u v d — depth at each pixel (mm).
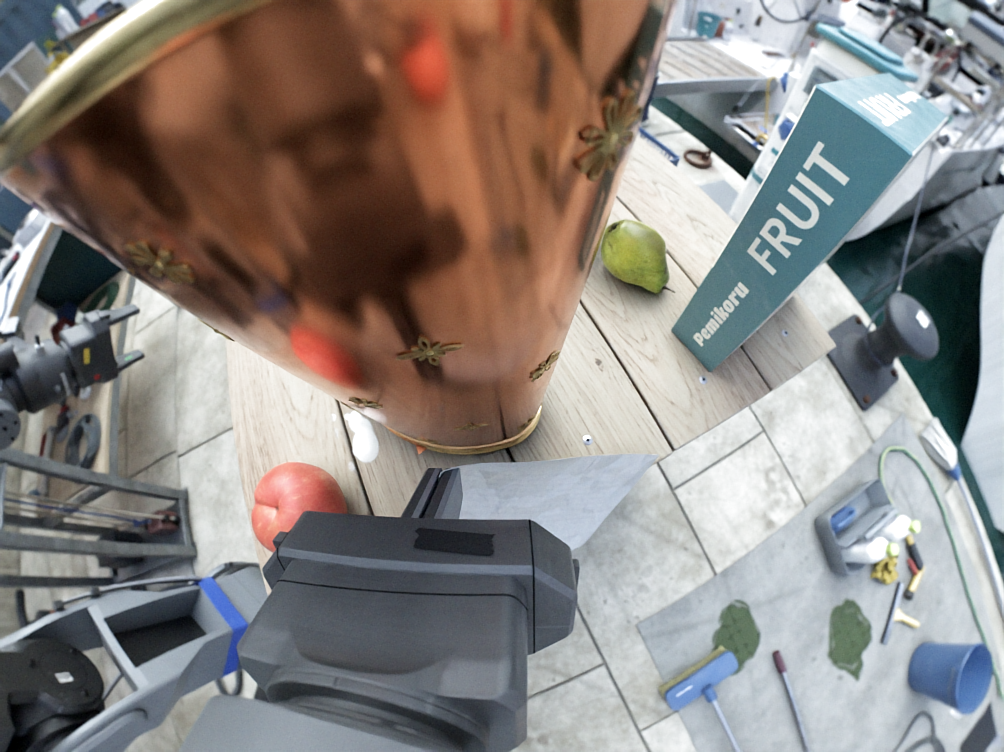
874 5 2072
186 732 825
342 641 80
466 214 60
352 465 331
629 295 377
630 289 380
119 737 172
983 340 1393
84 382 346
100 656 919
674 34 2825
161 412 1349
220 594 412
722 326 287
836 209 145
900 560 876
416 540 115
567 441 325
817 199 152
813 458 1075
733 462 1104
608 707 860
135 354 441
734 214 1415
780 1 2194
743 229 213
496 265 77
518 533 117
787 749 704
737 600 934
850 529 927
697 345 332
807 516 1000
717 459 1114
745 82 2149
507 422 232
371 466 329
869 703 699
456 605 93
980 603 711
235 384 375
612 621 962
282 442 344
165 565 1056
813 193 152
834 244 158
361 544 113
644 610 964
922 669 645
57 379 290
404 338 98
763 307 236
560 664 926
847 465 1047
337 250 60
